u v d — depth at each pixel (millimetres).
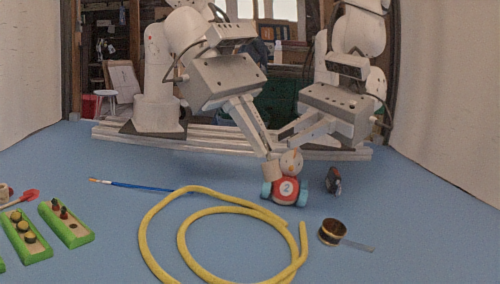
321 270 153
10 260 286
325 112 252
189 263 244
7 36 658
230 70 328
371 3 199
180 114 3740
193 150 589
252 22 3686
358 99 202
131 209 387
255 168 455
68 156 614
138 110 686
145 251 277
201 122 3624
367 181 257
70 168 550
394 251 99
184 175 478
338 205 245
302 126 274
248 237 268
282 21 3253
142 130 653
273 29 3336
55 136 758
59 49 906
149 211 361
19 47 712
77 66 2697
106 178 498
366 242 143
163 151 608
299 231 237
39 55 806
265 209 303
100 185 472
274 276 176
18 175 522
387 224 141
